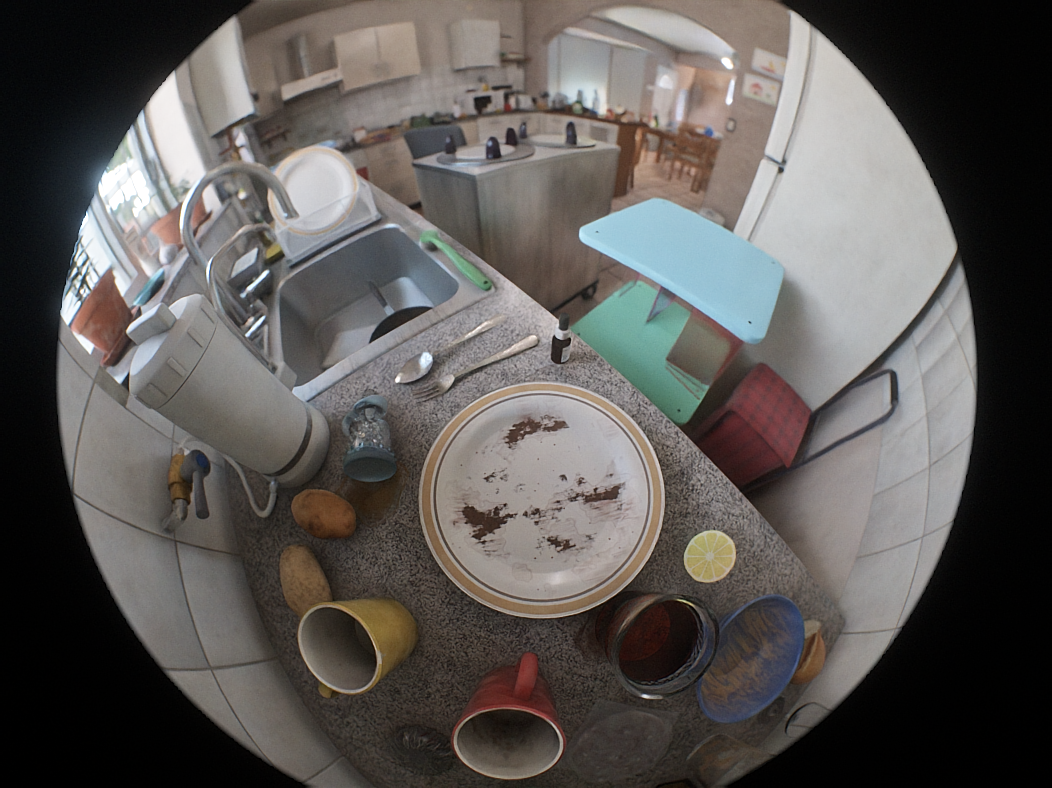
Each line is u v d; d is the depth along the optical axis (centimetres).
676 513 27.2
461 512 26.9
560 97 235.7
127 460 11.4
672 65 312.8
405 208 74.1
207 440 17.1
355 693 10.9
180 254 35.2
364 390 37.7
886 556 13.3
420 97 216.4
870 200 24.8
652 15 147.5
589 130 236.7
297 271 59.2
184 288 32.6
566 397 33.0
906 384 27.1
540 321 43.9
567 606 20.5
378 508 28.6
